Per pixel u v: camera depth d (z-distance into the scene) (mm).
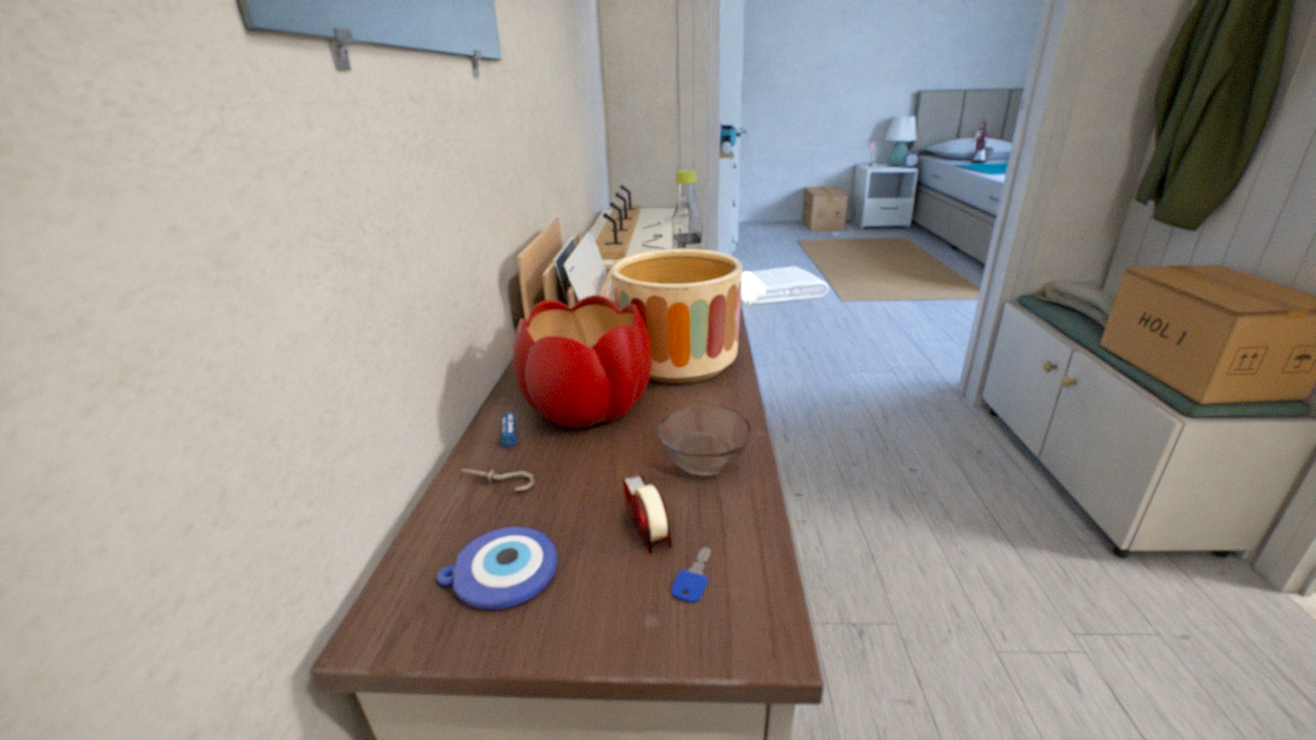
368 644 381
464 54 647
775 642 374
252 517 340
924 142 4773
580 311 672
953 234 4099
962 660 1229
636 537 466
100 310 251
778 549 449
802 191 5077
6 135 214
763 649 369
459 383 648
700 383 702
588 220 1455
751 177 5043
